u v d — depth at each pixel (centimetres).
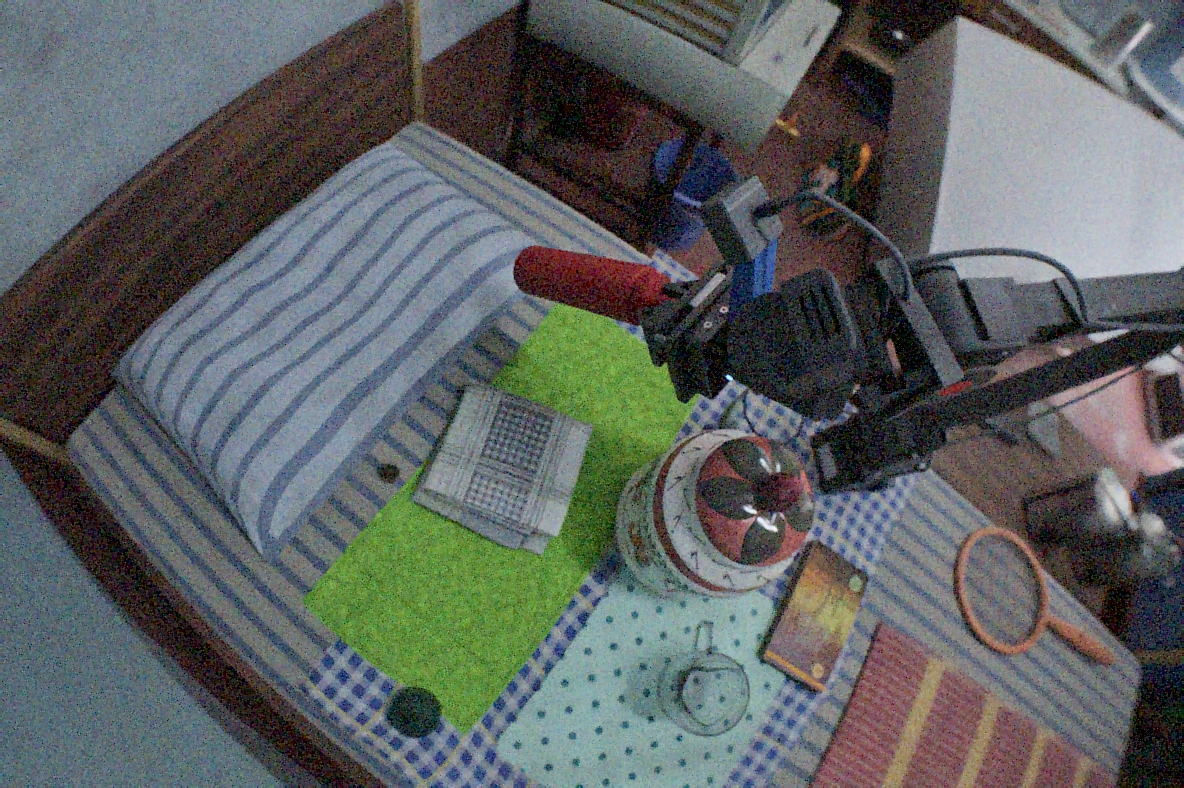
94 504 69.3
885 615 59.4
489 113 128.2
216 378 59.9
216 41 57.1
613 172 157.5
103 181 56.2
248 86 66.1
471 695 55.4
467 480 64.1
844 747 51.8
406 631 58.2
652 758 52.4
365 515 64.1
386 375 61.8
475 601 60.0
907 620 59.0
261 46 63.2
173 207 63.1
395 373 62.3
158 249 65.1
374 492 65.3
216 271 67.5
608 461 67.5
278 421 58.4
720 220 29.6
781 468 43.3
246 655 56.8
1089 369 36.3
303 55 66.4
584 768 52.0
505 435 66.3
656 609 59.9
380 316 64.7
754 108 87.9
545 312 76.6
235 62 61.6
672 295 43.8
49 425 64.0
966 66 102.6
